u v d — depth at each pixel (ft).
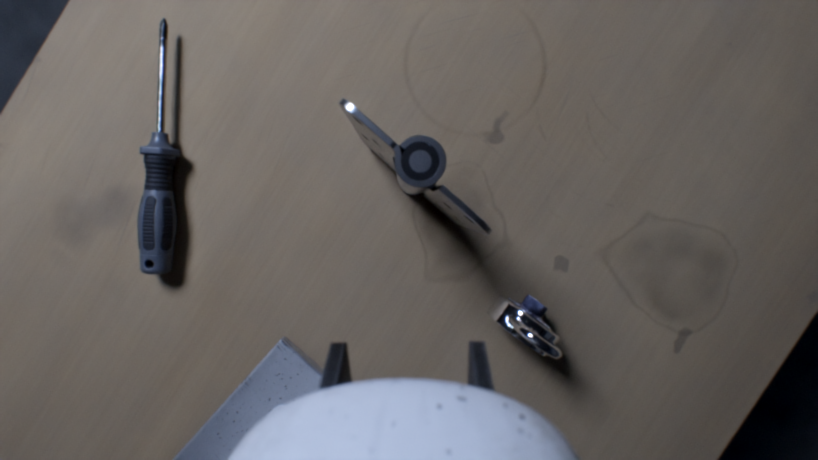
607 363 1.116
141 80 1.061
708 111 1.093
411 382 0.279
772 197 1.106
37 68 1.055
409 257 1.093
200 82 1.064
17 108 1.058
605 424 1.122
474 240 1.095
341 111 1.074
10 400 1.088
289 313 1.093
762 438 3.863
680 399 1.124
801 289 1.118
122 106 1.063
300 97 1.071
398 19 1.068
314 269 1.090
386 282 1.095
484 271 1.099
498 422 0.254
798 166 1.104
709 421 1.128
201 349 1.092
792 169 1.104
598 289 1.107
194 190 1.075
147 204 0.999
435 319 1.101
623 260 1.105
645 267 1.107
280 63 1.067
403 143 0.622
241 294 1.089
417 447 0.230
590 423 1.121
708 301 1.114
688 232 1.105
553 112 1.085
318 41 1.066
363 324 1.098
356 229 1.088
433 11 1.069
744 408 1.128
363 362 1.102
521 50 1.077
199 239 1.081
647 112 1.090
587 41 1.080
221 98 1.067
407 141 0.622
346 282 1.093
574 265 1.103
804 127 1.100
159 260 1.015
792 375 3.844
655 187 1.099
